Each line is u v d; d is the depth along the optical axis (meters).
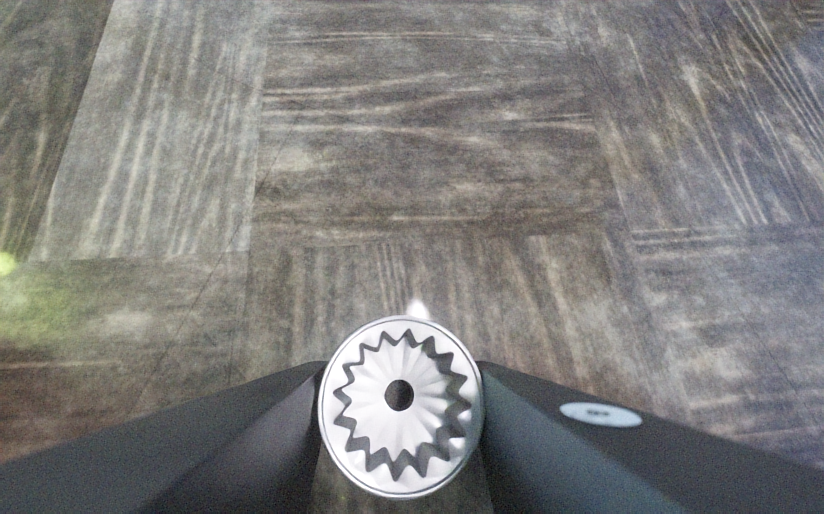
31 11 0.178
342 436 0.076
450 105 0.173
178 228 0.140
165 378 0.120
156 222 0.141
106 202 0.142
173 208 0.143
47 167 0.147
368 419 0.094
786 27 0.212
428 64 0.182
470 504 0.112
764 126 0.181
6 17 0.175
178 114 0.160
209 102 0.164
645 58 0.194
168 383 0.120
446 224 0.148
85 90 0.162
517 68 0.185
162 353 0.123
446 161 0.160
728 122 0.180
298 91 0.170
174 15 0.183
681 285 0.145
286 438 0.057
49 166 0.147
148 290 0.131
